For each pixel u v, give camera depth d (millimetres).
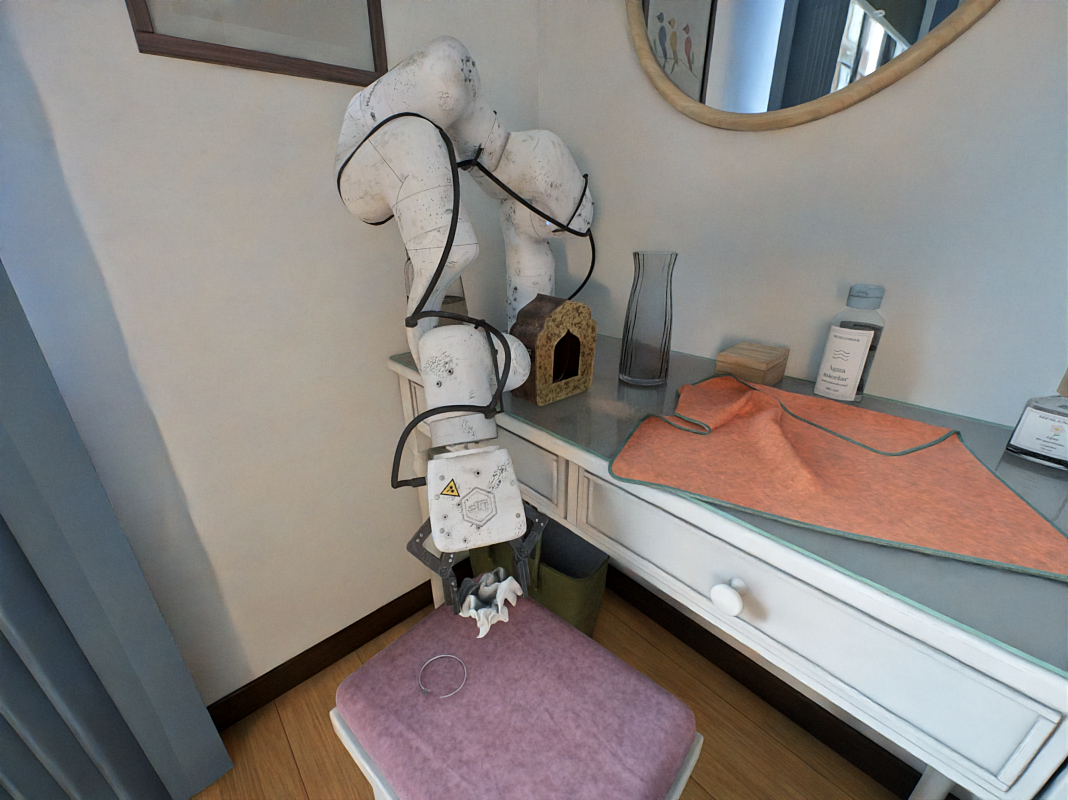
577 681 551
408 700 534
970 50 512
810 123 647
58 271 595
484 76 909
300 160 742
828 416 584
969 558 345
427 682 554
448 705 527
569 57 919
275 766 876
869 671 364
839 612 370
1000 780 311
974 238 553
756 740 902
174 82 615
